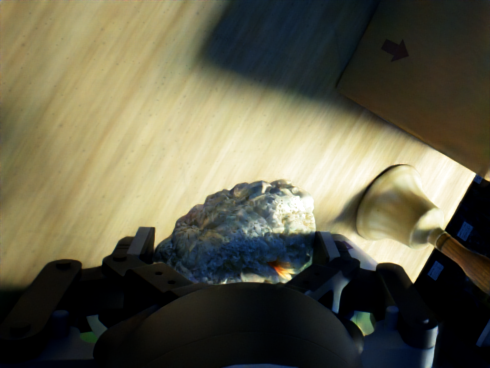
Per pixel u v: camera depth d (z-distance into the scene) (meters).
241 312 0.149
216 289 0.162
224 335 0.138
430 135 0.393
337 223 0.523
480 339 1.867
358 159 0.508
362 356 0.200
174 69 0.352
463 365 2.451
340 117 0.471
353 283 0.251
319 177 0.482
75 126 0.323
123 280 0.215
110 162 0.346
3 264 0.326
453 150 0.380
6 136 0.300
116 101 0.334
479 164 0.367
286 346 0.137
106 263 0.225
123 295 0.228
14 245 0.326
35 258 0.337
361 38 0.450
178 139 0.373
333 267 0.248
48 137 0.315
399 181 0.541
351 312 0.254
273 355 0.132
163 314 0.156
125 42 0.324
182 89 0.361
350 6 0.431
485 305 2.241
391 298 0.227
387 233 0.537
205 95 0.374
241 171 0.420
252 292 0.161
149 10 0.327
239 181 0.423
